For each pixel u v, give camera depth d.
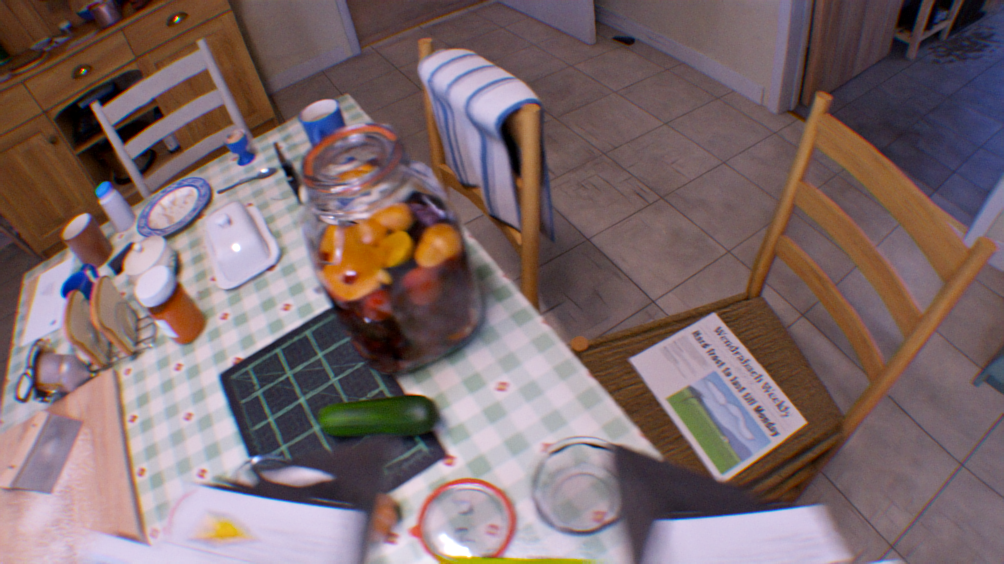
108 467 0.640
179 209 1.041
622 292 1.700
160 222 1.024
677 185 1.980
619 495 0.165
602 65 2.626
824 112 0.762
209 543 0.100
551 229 1.070
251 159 1.111
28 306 0.935
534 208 0.933
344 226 0.541
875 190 0.709
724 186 1.942
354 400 0.691
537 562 0.094
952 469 1.108
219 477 0.638
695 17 2.336
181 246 0.966
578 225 1.918
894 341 1.397
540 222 1.097
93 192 2.286
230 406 0.707
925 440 1.177
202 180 1.070
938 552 0.996
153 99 2.300
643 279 1.720
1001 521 1.012
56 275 0.985
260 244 0.865
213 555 0.097
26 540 0.573
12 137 1.916
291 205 0.986
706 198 1.914
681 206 1.906
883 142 1.988
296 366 0.739
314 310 0.807
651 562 0.124
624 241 1.837
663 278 1.710
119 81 2.434
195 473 0.645
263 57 2.857
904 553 1.012
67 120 2.169
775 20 1.935
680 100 2.341
